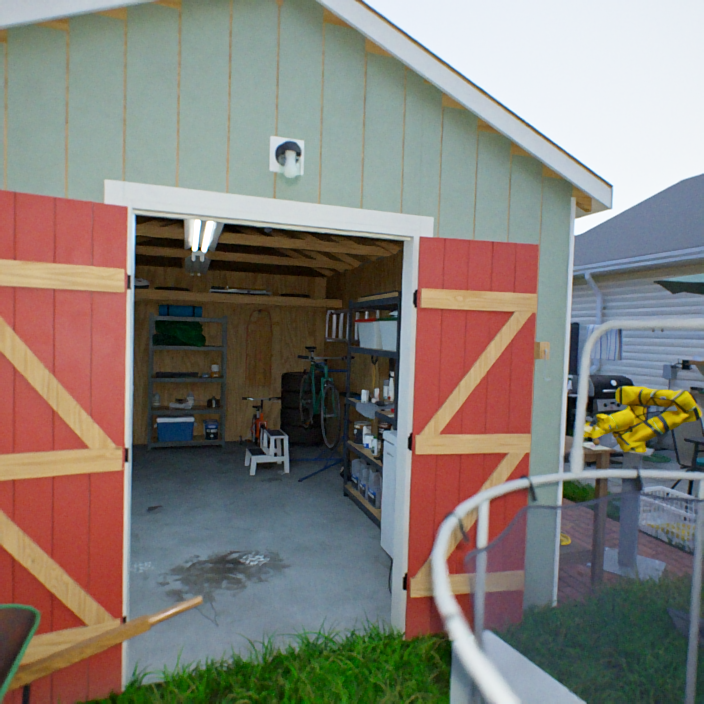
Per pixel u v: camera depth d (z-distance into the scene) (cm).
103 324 193.1
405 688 204.4
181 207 205.8
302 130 222.3
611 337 437.0
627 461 333.8
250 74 214.0
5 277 176.7
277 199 218.4
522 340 247.8
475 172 251.4
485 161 252.8
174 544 349.9
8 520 180.7
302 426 647.3
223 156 212.0
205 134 209.3
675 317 707.2
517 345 247.4
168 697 188.4
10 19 176.2
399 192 238.6
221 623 257.7
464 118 247.8
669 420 294.5
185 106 206.3
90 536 194.6
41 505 186.7
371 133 232.7
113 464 195.3
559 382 274.2
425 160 242.1
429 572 242.1
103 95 196.4
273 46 216.5
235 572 312.3
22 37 186.9
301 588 295.4
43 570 186.4
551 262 268.7
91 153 196.1
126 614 206.9
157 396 634.2
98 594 196.9
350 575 313.1
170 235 431.7
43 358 184.7
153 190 202.1
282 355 697.8
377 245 492.8
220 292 602.4
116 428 196.9
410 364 242.6
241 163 214.5
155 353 644.5
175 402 655.2
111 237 192.8
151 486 475.5
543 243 266.5
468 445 242.8
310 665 214.4
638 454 324.3
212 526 383.9
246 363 680.5
